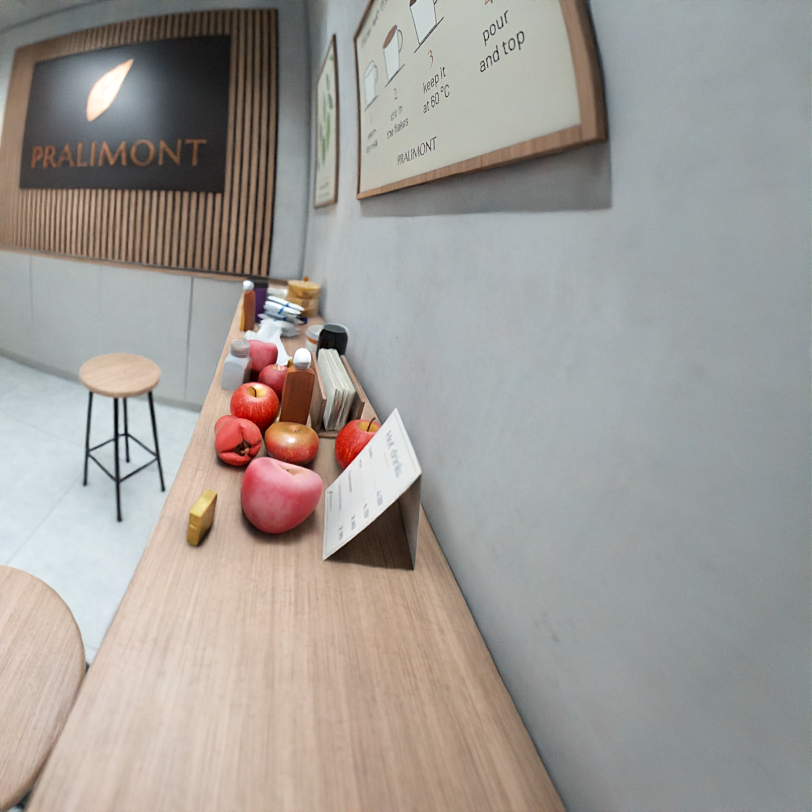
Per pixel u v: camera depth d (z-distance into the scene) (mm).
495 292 217
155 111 1823
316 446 334
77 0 1898
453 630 94
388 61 478
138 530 960
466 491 180
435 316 330
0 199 2198
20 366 2218
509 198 203
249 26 1652
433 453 258
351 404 397
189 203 1841
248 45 1664
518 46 156
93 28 1934
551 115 135
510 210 201
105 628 523
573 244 126
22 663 168
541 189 160
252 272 1757
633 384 66
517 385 163
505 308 199
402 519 225
